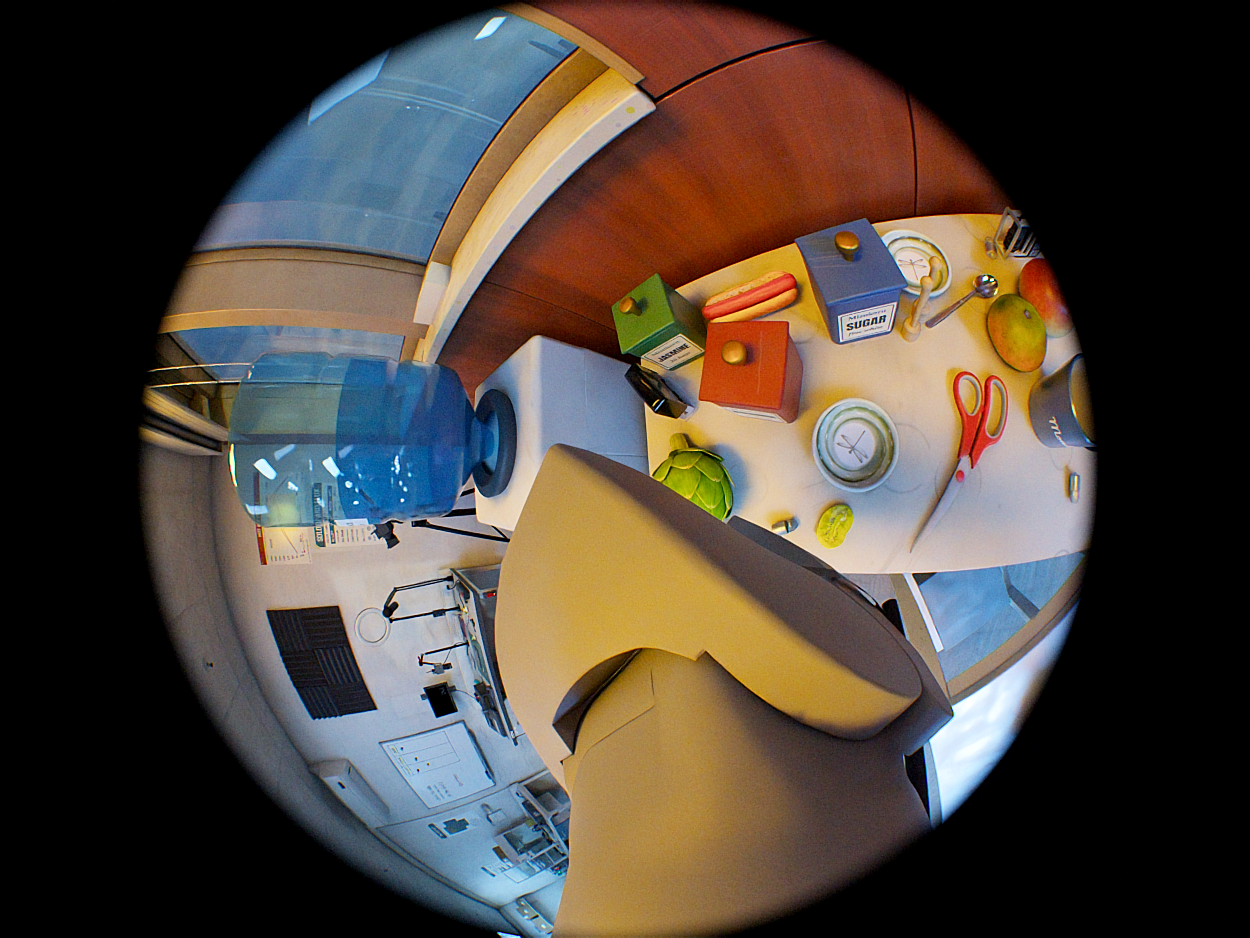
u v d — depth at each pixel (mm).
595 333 571
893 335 185
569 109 152
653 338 300
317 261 292
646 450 585
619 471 66
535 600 62
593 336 584
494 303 415
